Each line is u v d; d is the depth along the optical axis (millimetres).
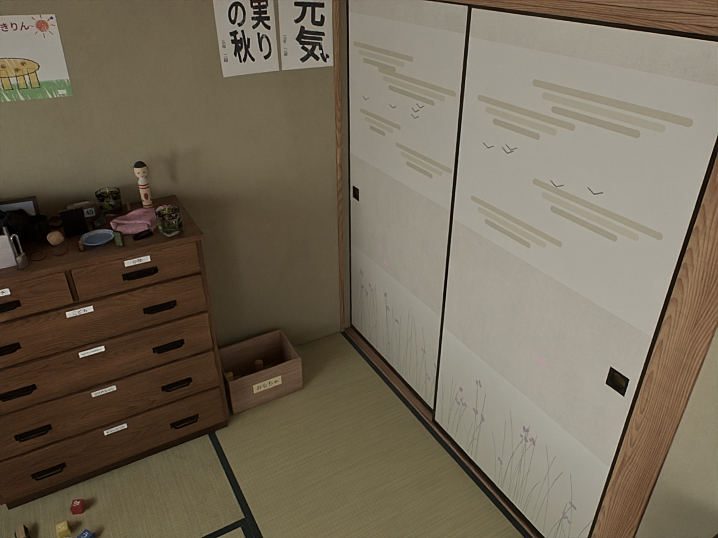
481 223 1902
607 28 1317
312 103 2489
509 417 2037
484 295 1988
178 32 2088
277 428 2540
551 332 1737
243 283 2714
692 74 1173
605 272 1499
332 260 2932
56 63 1933
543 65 1508
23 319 1843
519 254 1776
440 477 2310
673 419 1401
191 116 2245
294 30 2304
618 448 1612
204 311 2196
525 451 2004
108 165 2166
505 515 2157
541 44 1496
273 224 2656
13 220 1853
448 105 1946
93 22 1937
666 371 1385
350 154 2675
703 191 1213
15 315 1822
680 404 1373
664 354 1378
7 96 1901
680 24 1158
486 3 1616
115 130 2124
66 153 2072
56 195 2117
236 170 2443
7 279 1757
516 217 1746
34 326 1869
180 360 2229
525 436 1982
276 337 2863
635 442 1526
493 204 1825
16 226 1841
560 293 1663
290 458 2392
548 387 1813
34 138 1998
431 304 2372
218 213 2488
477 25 1686
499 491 2215
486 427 2185
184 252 2030
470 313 2089
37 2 1833
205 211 2453
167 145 2247
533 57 1530
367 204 2651
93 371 2050
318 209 2749
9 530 2086
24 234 2014
